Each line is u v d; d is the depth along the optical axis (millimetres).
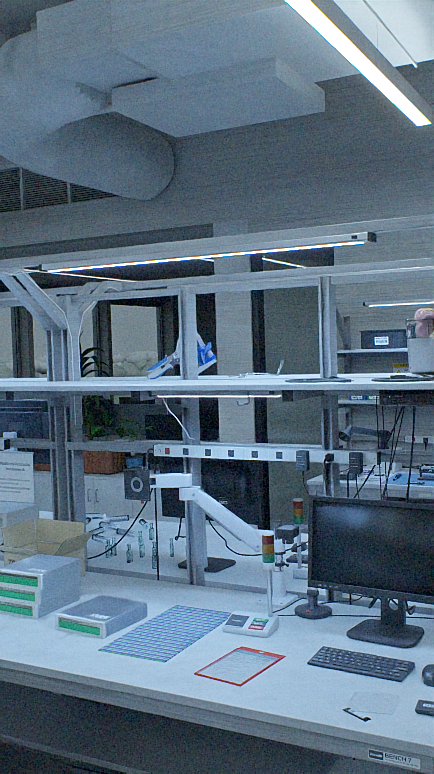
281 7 3422
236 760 2855
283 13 3484
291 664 2345
